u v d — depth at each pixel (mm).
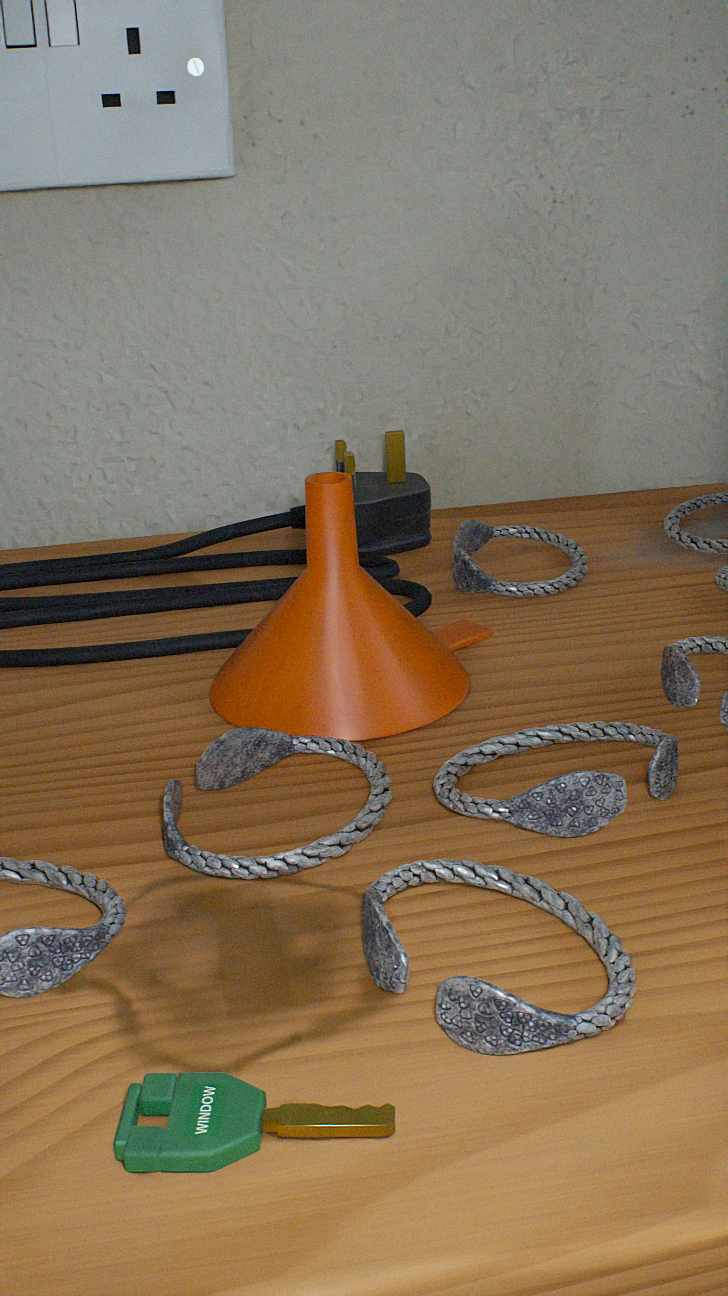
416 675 443
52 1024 308
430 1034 299
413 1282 239
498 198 635
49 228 607
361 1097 281
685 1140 265
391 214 630
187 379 642
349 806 394
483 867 345
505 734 433
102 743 439
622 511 643
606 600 537
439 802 394
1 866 360
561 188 638
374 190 625
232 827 386
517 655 490
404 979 302
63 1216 254
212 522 669
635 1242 245
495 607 535
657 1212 249
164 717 455
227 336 637
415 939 332
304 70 601
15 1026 307
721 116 638
